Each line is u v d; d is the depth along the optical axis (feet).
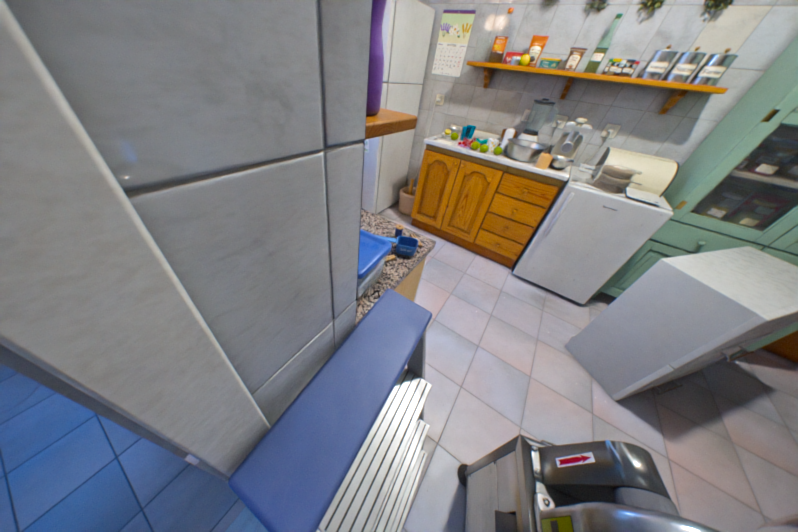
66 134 0.287
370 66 0.961
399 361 1.330
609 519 1.384
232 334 0.697
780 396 4.803
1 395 3.523
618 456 1.723
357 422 1.083
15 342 0.326
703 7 4.358
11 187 0.272
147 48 0.337
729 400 4.625
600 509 1.439
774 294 3.199
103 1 0.293
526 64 5.734
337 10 0.536
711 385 4.835
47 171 0.287
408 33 5.989
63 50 0.286
